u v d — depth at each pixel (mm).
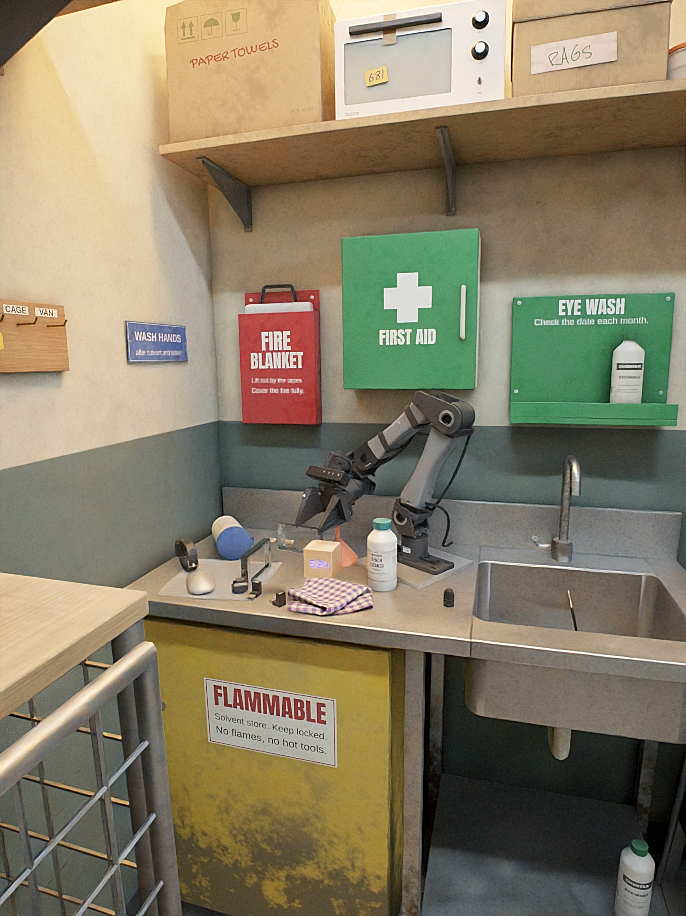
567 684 989
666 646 916
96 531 1118
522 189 1279
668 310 1223
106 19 1078
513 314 1316
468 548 1416
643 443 1301
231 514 1619
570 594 1284
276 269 1476
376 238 1255
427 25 1037
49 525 997
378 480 1499
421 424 1218
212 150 1190
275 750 1141
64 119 988
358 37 1071
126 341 1189
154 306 1281
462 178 1311
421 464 1221
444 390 1409
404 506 1268
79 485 1068
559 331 1294
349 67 1088
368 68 1079
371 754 1079
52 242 977
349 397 1481
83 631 277
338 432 1507
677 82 923
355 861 1136
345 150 1203
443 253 1220
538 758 1509
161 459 1332
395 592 1154
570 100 973
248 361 1484
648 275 1238
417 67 1057
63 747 1042
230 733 1166
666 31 927
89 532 1099
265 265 1483
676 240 1210
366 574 1254
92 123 1058
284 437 1554
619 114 1022
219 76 1156
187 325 1421
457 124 1071
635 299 1238
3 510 899
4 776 208
